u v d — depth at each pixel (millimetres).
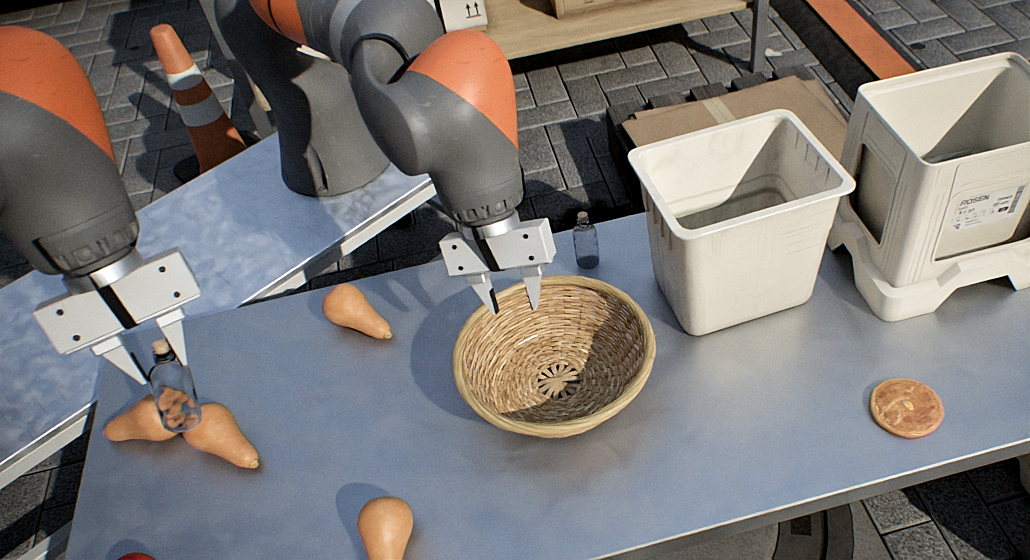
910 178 1078
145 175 2564
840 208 1290
